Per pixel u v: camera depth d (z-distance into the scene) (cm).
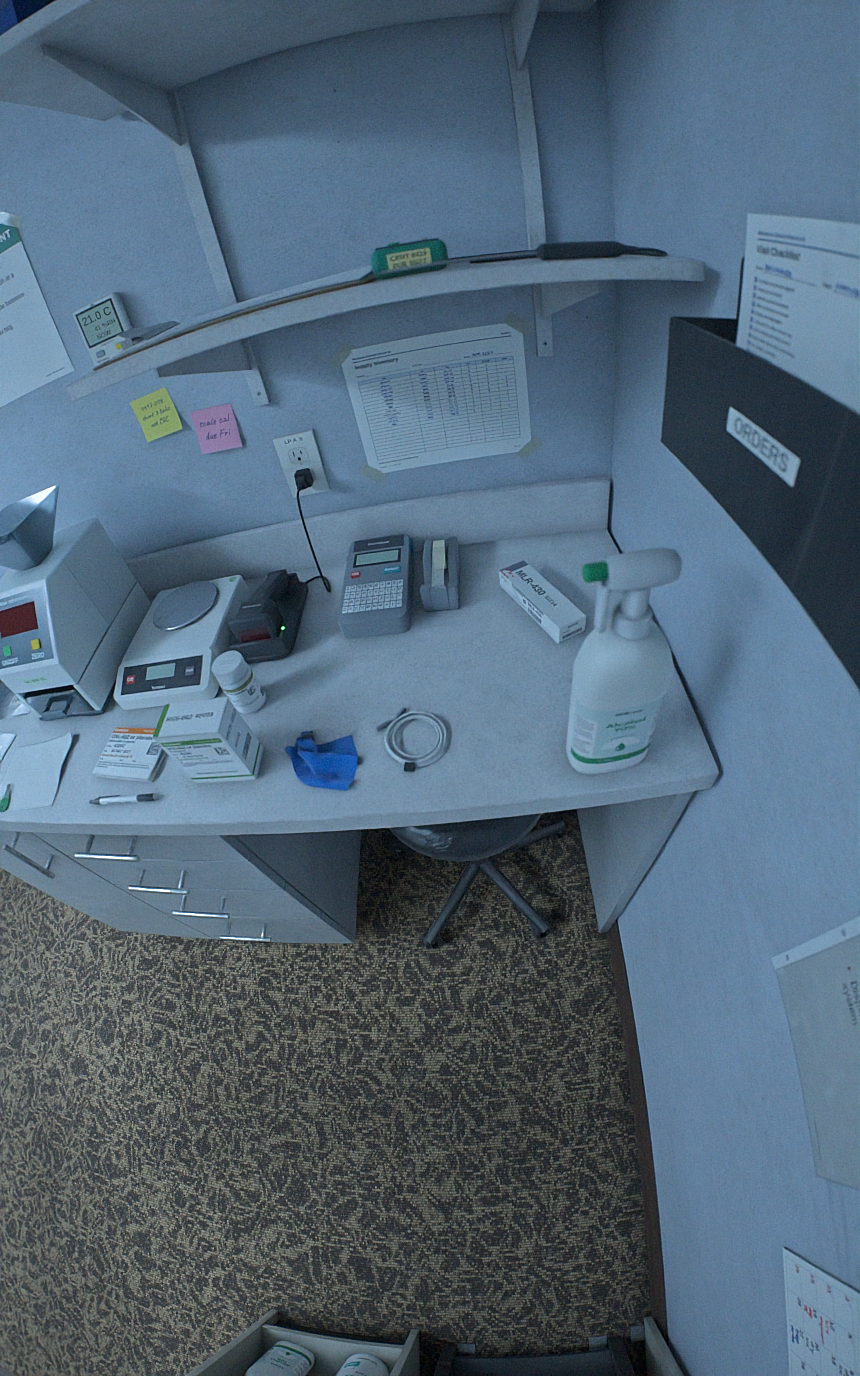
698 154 28.7
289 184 47.4
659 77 27.4
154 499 82.5
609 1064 96.8
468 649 71.8
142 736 68.9
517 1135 89.0
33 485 77.0
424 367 68.3
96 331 57.3
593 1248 67.0
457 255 56.0
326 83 37.4
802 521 24.7
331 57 34.7
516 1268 66.5
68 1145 88.4
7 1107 94.0
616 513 83.1
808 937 34.8
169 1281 64.2
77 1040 111.3
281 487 82.9
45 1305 51.9
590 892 127.8
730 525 45.0
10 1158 82.6
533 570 76.7
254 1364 41.6
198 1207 79.7
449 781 57.8
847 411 18.5
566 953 117.9
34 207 42.3
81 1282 59.7
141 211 46.9
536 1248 69.3
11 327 54.9
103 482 78.7
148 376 65.7
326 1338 52.5
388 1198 81.6
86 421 69.6
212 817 58.9
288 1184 84.8
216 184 46.0
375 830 151.6
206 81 34.9
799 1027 33.9
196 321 44.1
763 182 23.3
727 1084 47.3
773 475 26.6
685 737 56.1
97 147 38.5
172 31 22.1
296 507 86.0
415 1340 53.7
